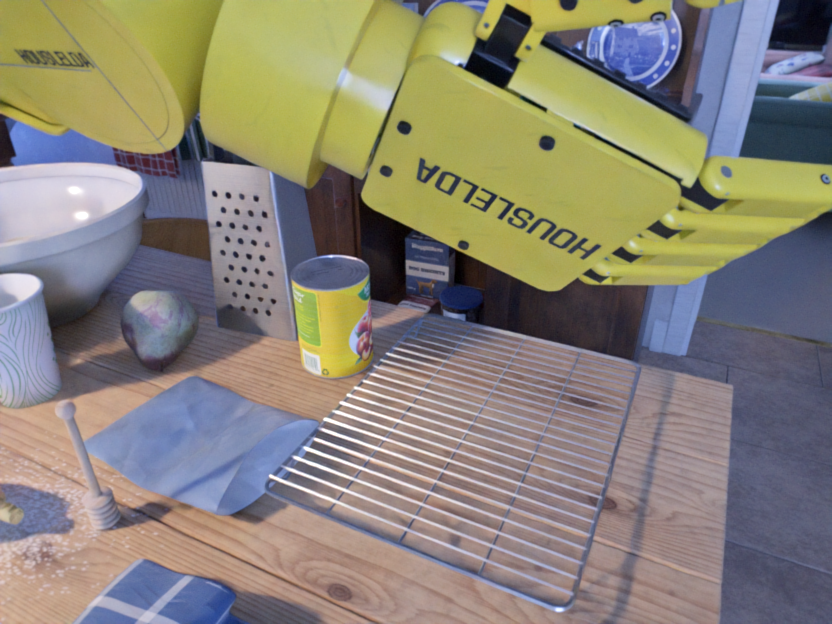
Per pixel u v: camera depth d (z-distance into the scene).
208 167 0.607
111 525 0.447
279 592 0.402
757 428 1.800
